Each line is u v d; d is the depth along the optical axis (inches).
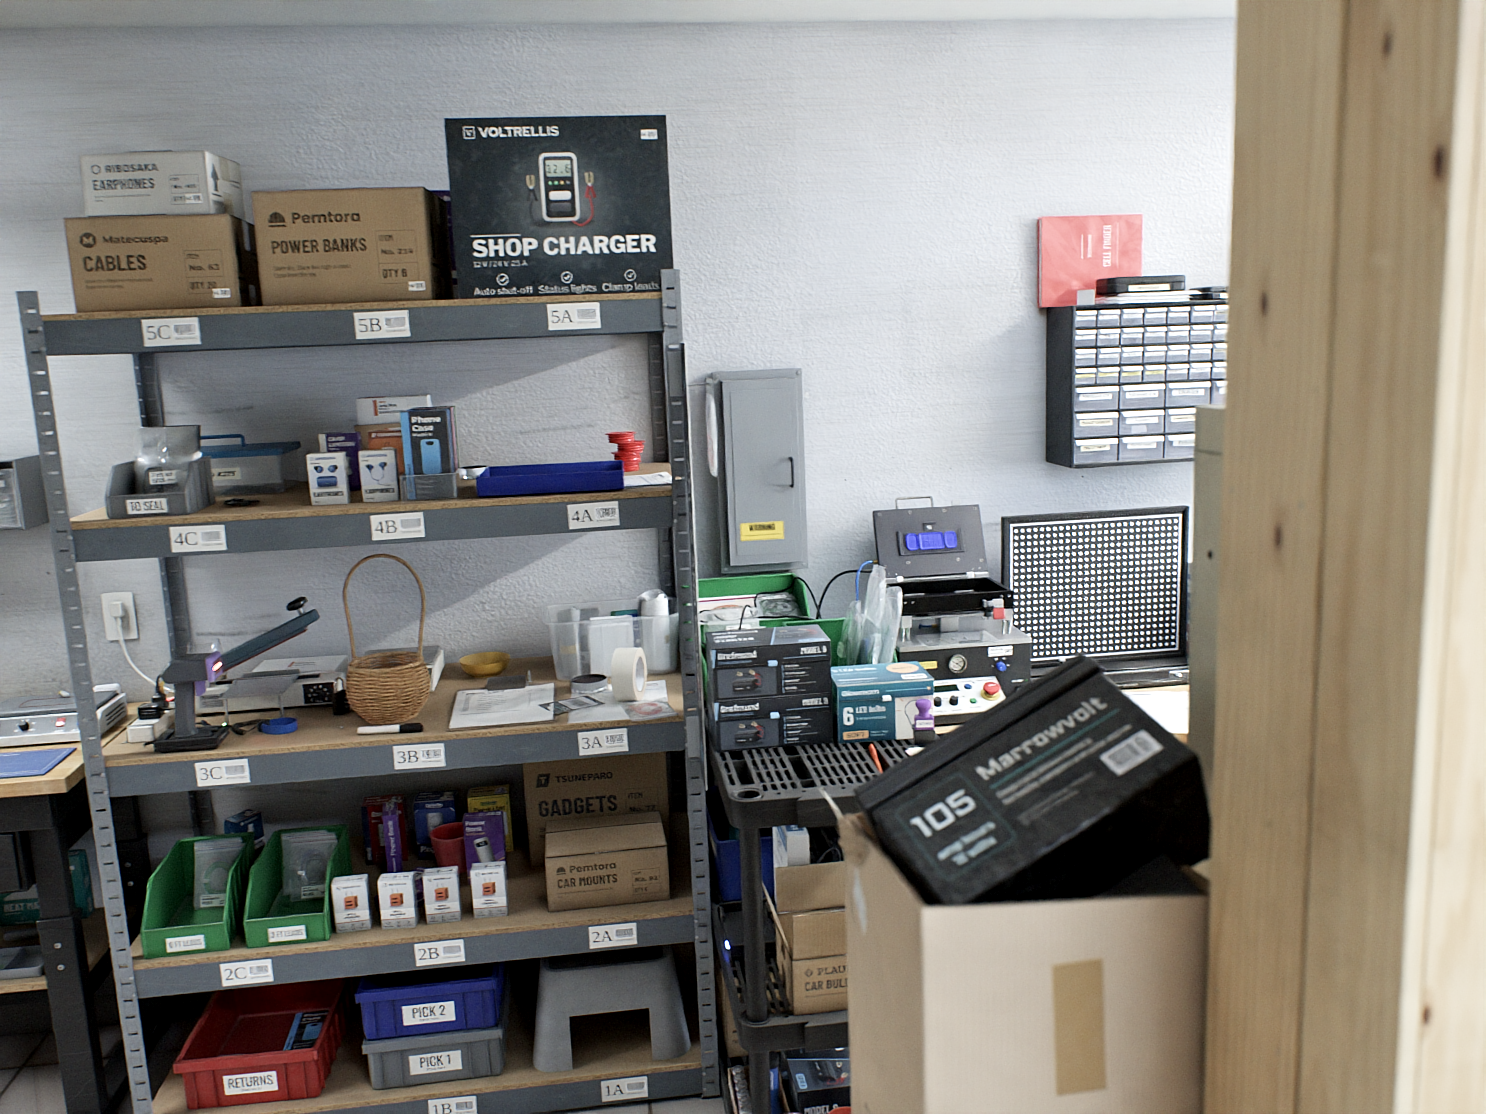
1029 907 42.82
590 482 99.09
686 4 109.48
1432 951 33.02
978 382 125.50
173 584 118.03
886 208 121.20
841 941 88.38
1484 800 32.42
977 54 119.80
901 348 123.82
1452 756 32.06
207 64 110.85
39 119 109.79
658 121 94.81
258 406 116.52
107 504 94.82
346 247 94.02
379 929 104.31
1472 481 30.77
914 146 120.52
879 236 121.58
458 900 104.87
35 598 116.82
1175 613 126.43
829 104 118.75
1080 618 125.12
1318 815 36.52
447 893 104.59
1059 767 48.23
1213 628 50.91
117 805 117.76
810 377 123.09
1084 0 113.64
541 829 114.87
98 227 91.51
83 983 103.95
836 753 93.85
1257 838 39.74
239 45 110.93
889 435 125.21
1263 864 39.47
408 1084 106.34
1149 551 124.84
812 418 123.84
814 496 125.26
